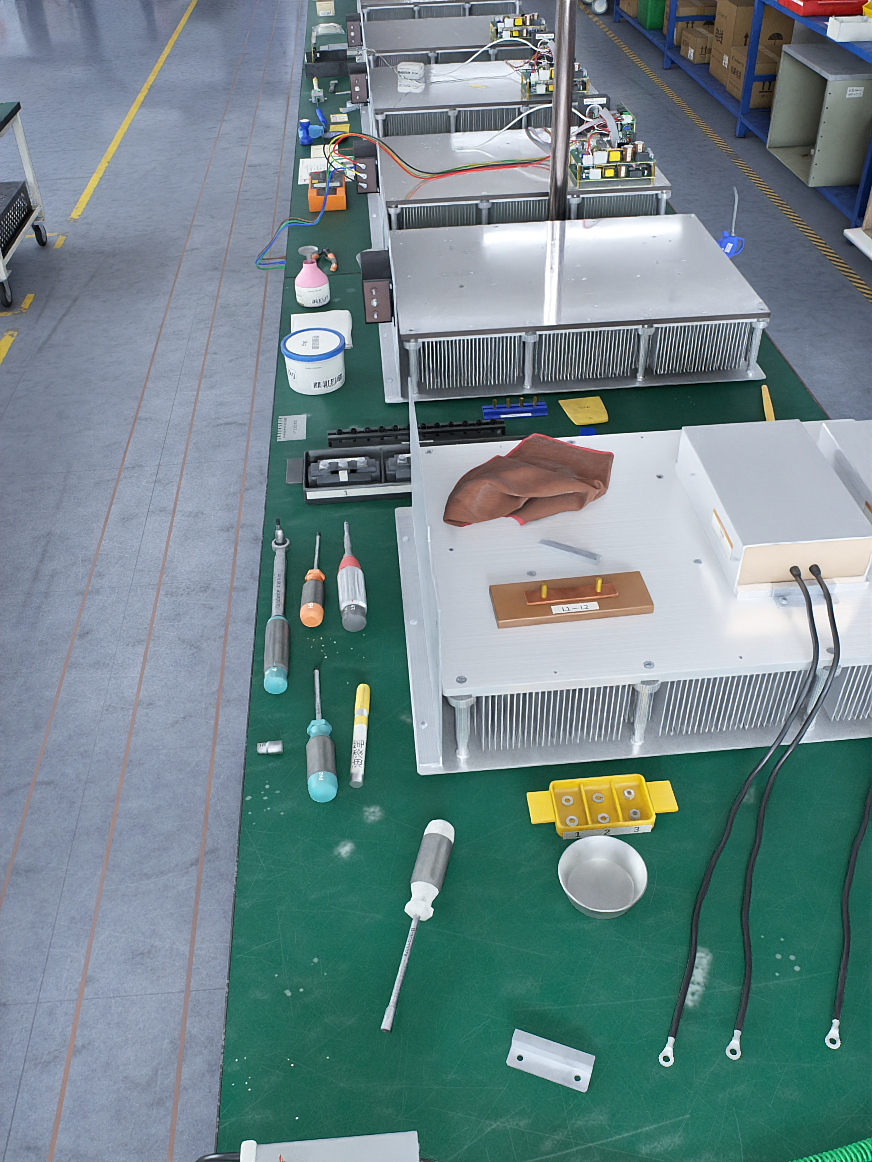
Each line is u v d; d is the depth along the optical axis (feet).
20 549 8.964
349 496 4.809
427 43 10.443
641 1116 2.647
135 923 6.064
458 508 3.960
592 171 6.912
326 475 4.876
